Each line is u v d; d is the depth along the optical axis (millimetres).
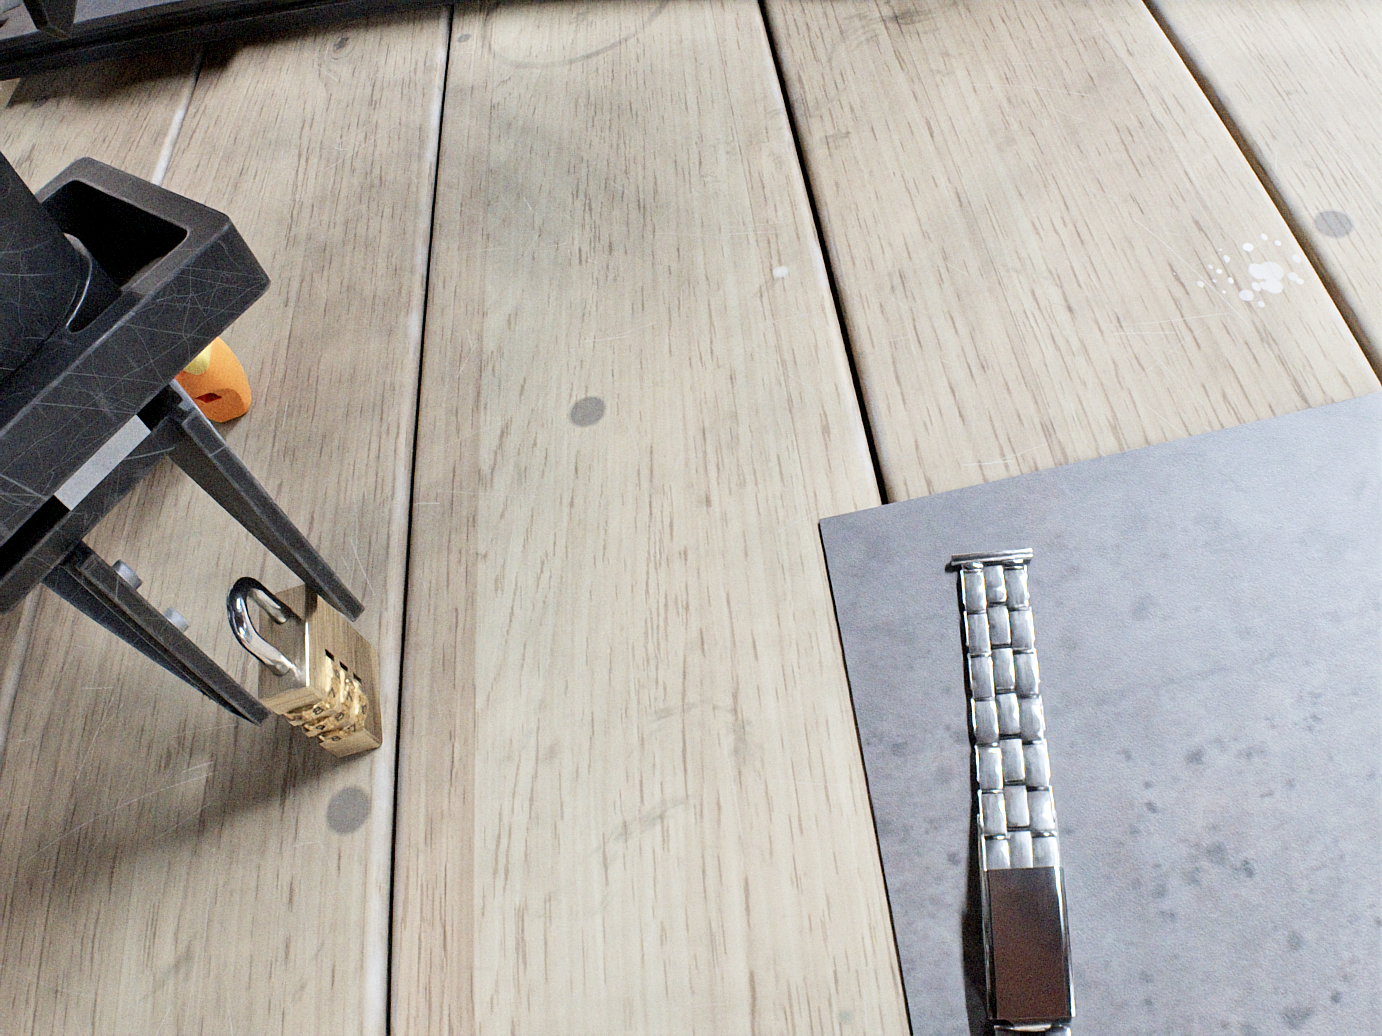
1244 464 281
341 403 377
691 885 255
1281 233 322
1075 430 301
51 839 303
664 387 346
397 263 414
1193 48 380
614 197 405
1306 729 238
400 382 376
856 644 280
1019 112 380
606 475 332
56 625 351
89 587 230
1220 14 387
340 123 482
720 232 380
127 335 210
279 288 423
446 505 340
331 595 274
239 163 484
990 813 242
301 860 282
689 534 312
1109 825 238
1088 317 322
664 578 306
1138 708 252
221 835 291
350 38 525
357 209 440
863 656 277
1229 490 278
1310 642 250
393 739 301
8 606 211
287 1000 260
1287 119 349
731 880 253
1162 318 315
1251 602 259
